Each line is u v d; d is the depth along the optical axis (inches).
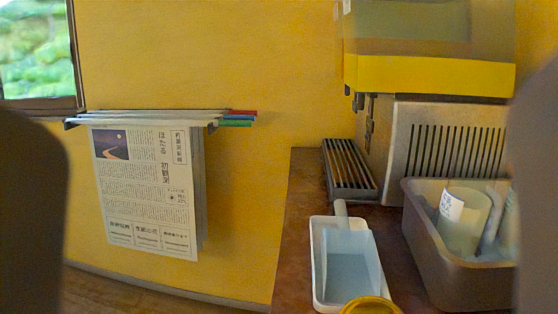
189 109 46.16
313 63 37.40
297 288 16.45
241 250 49.86
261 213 46.49
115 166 44.59
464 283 10.62
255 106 42.26
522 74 17.55
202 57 43.28
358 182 26.38
